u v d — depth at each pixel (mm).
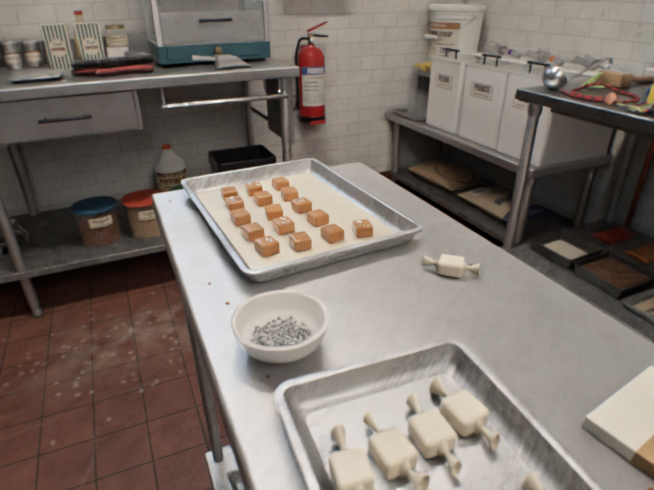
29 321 1869
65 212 2278
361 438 346
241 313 437
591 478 292
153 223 1998
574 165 2056
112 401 1501
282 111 1953
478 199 2477
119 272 2202
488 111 2184
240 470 346
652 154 1963
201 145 2522
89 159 2316
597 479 318
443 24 2544
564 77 1581
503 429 350
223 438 1376
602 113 1378
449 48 2374
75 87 1560
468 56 2571
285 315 462
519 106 2008
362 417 363
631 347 438
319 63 2425
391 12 2639
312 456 328
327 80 2659
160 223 689
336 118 2787
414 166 2970
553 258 1828
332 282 541
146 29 2060
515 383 399
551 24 2297
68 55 1834
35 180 2253
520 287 530
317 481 294
